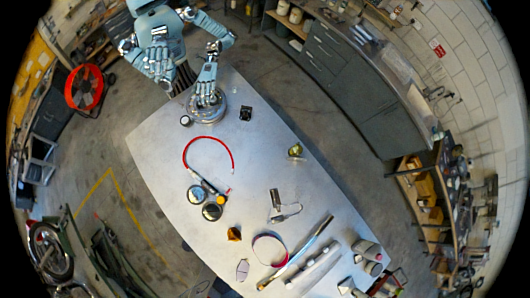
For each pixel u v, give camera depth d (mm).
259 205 754
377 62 1153
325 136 1872
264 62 2009
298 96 1950
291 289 658
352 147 1902
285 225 748
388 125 1432
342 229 783
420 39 890
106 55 1521
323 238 756
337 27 1187
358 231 792
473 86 576
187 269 1266
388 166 1942
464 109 808
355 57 1267
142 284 1040
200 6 2017
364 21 1275
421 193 1640
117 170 1371
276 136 852
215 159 774
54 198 889
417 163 1640
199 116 742
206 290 728
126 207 1298
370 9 1110
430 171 1637
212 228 691
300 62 1912
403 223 1773
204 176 746
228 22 2150
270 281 630
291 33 2110
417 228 1796
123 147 1448
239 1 2386
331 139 1876
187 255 1313
